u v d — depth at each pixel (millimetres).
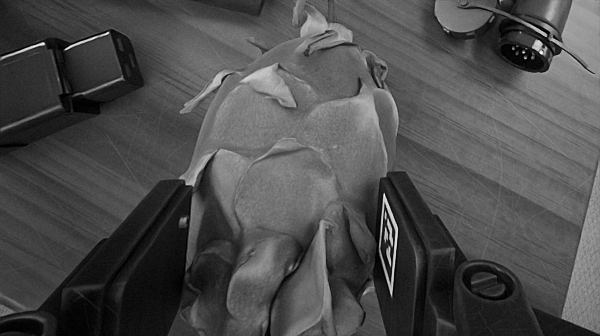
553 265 177
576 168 197
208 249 84
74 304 51
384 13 206
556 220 185
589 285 818
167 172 158
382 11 206
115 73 150
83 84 146
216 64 178
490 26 194
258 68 128
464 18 194
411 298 69
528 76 211
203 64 177
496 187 185
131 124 161
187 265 148
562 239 183
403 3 210
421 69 199
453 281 70
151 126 163
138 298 60
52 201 146
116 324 53
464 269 66
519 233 180
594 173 199
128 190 153
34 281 136
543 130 201
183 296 83
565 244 182
